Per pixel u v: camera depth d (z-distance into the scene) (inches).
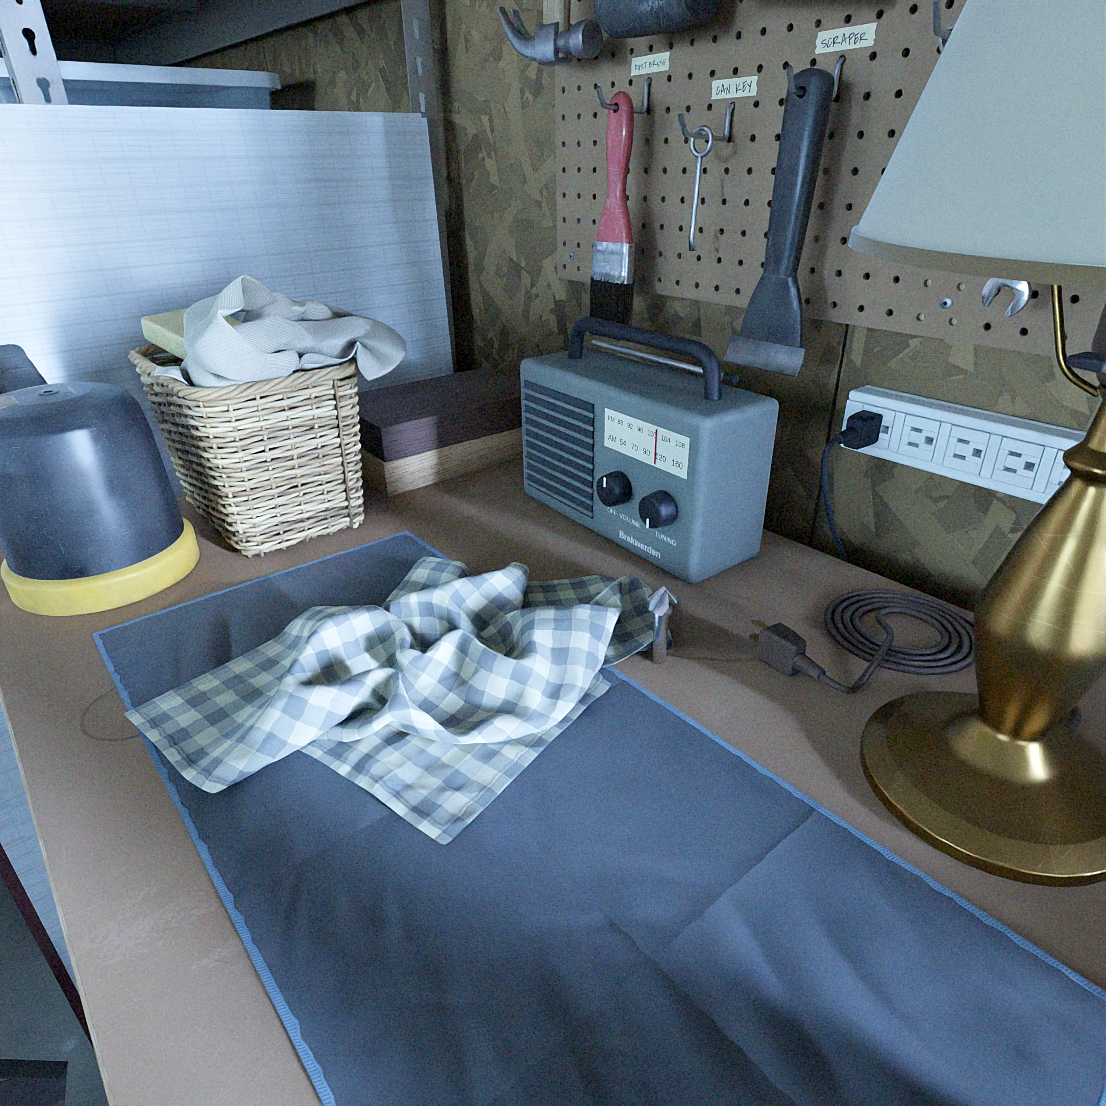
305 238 35.51
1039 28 9.18
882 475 26.62
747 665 20.92
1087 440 13.17
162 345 28.34
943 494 25.13
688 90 26.70
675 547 24.35
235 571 26.12
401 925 13.93
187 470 28.20
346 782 17.17
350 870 15.01
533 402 28.41
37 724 19.14
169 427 27.34
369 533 28.62
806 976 12.95
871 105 22.15
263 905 14.33
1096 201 8.61
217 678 20.58
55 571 23.15
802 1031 12.15
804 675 20.48
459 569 24.28
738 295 27.78
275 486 26.05
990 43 9.87
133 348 32.37
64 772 17.62
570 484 28.05
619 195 28.41
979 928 13.71
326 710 17.73
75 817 16.40
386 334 25.95
